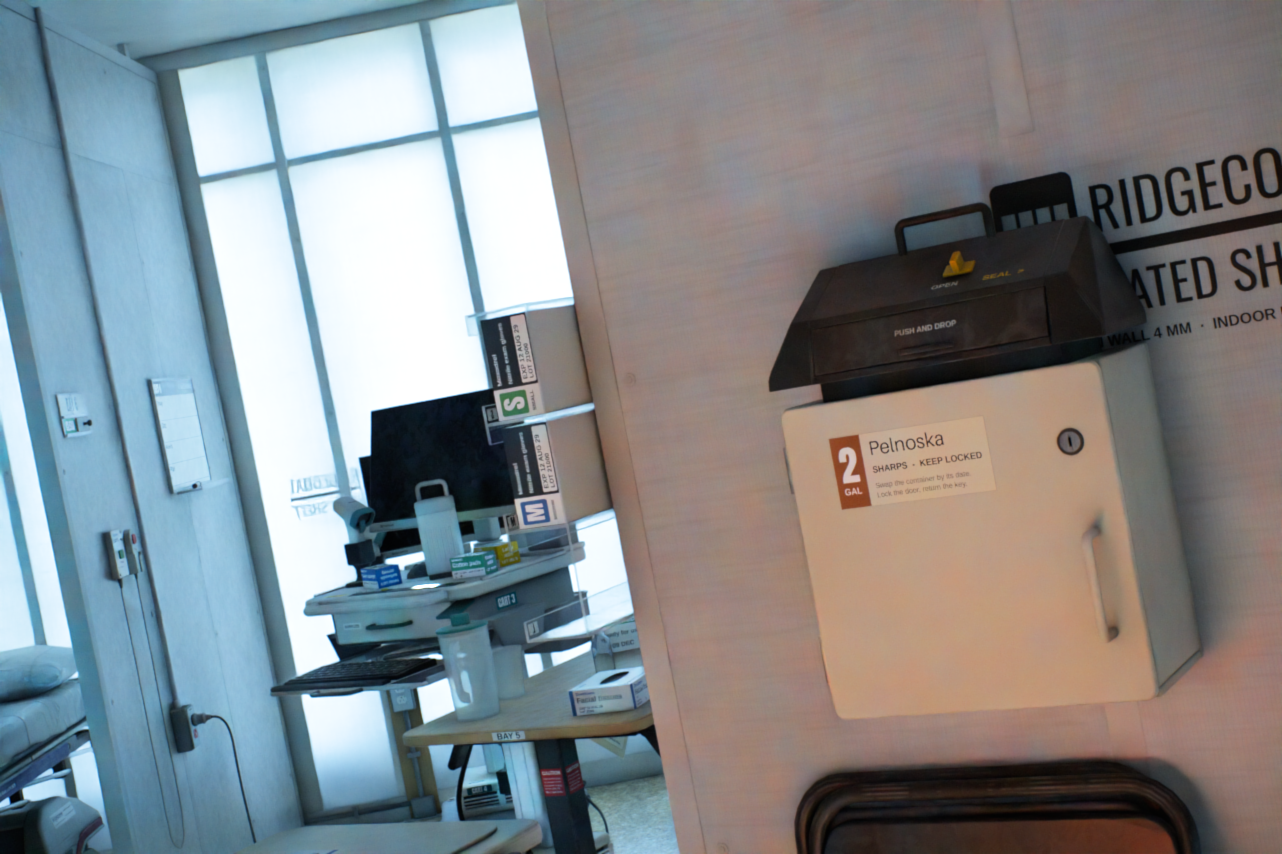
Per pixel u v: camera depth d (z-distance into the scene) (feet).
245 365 21.270
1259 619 6.240
